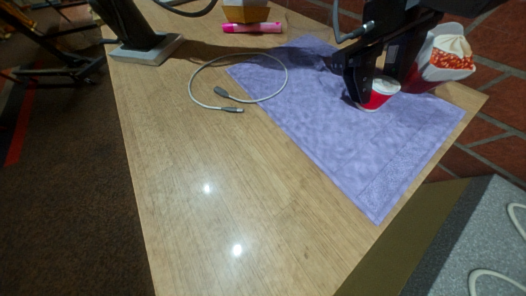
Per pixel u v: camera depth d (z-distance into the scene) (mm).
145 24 308
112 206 957
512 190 274
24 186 1046
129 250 829
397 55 184
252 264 138
